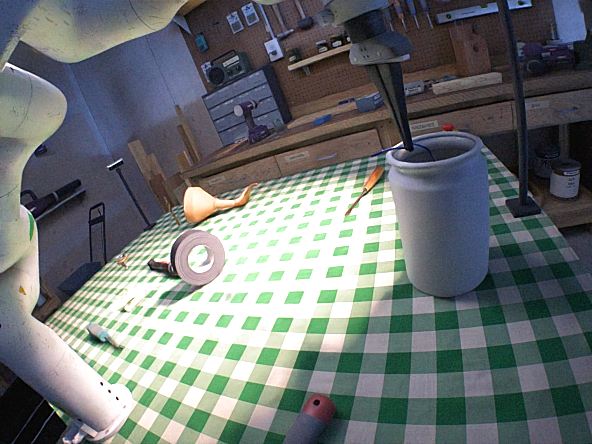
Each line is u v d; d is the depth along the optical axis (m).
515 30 1.077
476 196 0.286
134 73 2.053
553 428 0.157
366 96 1.142
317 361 0.364
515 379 0.221
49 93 0.245
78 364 0.332
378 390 0.291
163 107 2.160
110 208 2.633
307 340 0.406
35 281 0.349
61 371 0.295
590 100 0.710
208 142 2.216
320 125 1.199
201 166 1.527
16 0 0.135
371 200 0.729
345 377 0.325
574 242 1.035
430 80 1.364
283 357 0.392
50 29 0.182
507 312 0.296
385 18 1.320
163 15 0.227
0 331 0.231
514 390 0.212
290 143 1.288
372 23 0.263
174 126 2.233
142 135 2.399
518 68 0.323
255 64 1.720
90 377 0.341
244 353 0.424
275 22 1.522
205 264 0.681
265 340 0.436
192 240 0.623
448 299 0.364
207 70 1.701
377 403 0.276
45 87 0.238
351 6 0.246
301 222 0.770
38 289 0.356
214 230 0.966
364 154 1.227
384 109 1.065
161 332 0.546
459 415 0.221
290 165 1.380
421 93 1.135
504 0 0.276
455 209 0.293
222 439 0.292
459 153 0.361
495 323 0.293
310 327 0.428
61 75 2.126
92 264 2.089
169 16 0.230
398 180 0.334
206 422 0.322
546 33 1.003
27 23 0.154
